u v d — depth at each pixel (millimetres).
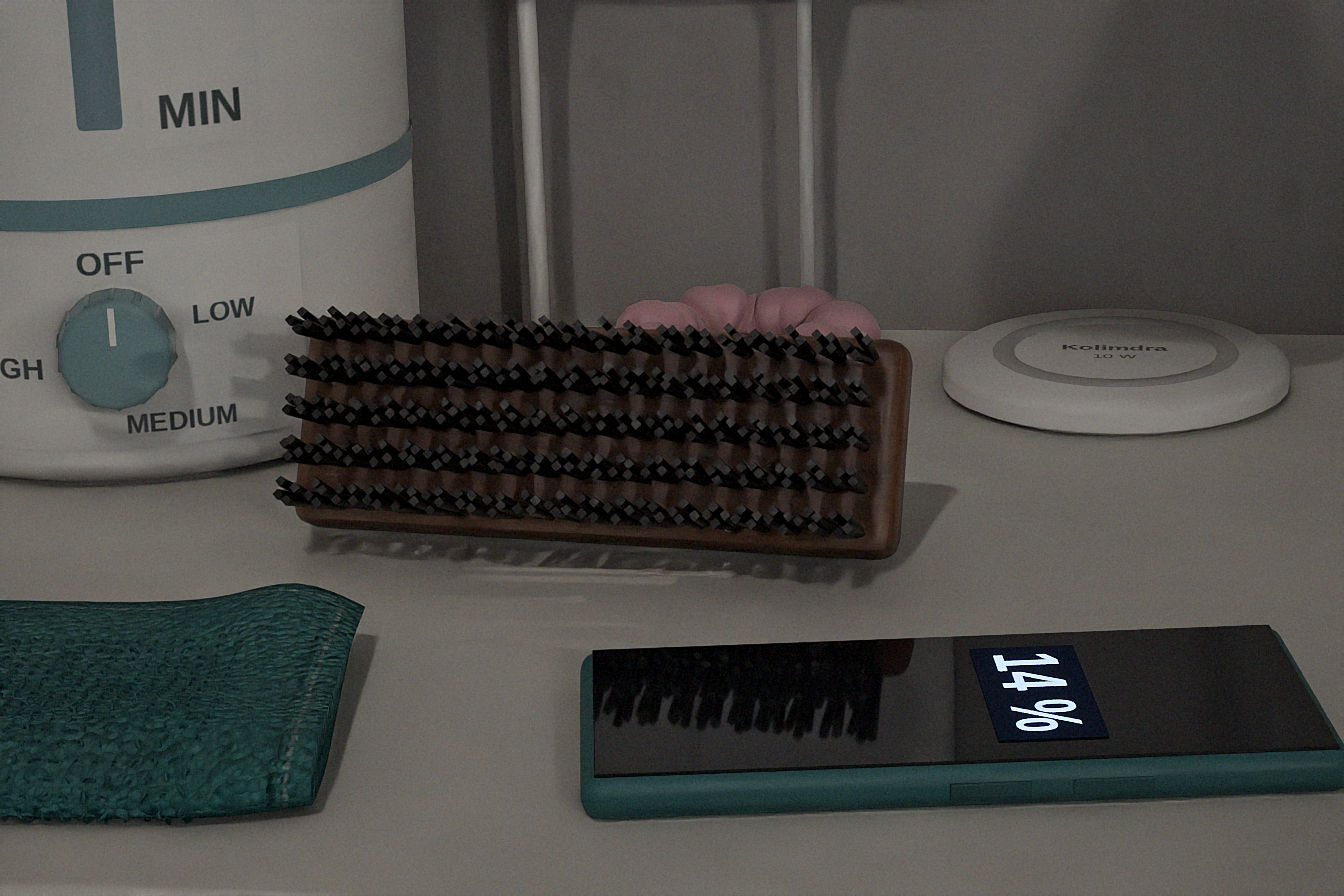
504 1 983
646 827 616
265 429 831
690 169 991
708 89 982
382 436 774
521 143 996
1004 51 965
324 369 759
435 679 693
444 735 663
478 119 996
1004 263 985
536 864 601
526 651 707
